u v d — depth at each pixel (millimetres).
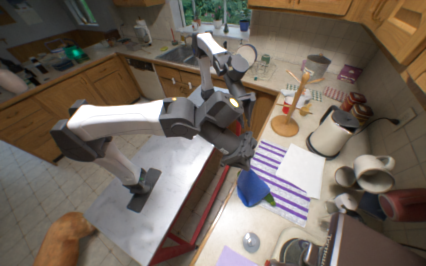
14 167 1601
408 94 577
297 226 489
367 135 763
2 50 2206
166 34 1892
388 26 394
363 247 207
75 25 2928
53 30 2688
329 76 1218
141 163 677
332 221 249
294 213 516
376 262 193
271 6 910
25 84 1180
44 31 2579
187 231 1207
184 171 651
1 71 1029
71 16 2743
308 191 566
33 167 1605
